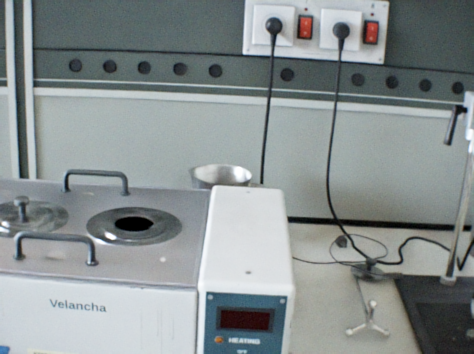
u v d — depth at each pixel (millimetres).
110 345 834
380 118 1408
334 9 1324
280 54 1365
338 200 1480
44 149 1481
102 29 1375
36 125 1462
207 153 1461
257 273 818
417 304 1125
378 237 1440
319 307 1151
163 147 1462
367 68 1368
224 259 851
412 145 1424
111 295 807
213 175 1406
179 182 1489
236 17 1349
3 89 1432
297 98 1402
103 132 1459
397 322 1106
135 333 825
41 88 1427
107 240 906
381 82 1377
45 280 808
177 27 1364
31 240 898
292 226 1482
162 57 1389
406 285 1196
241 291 794
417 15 1320
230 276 808
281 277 810
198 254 879
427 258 1345
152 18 1361
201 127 1441
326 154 1444
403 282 1207
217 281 796
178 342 825
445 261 1333
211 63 1387
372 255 1354
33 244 887
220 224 955
